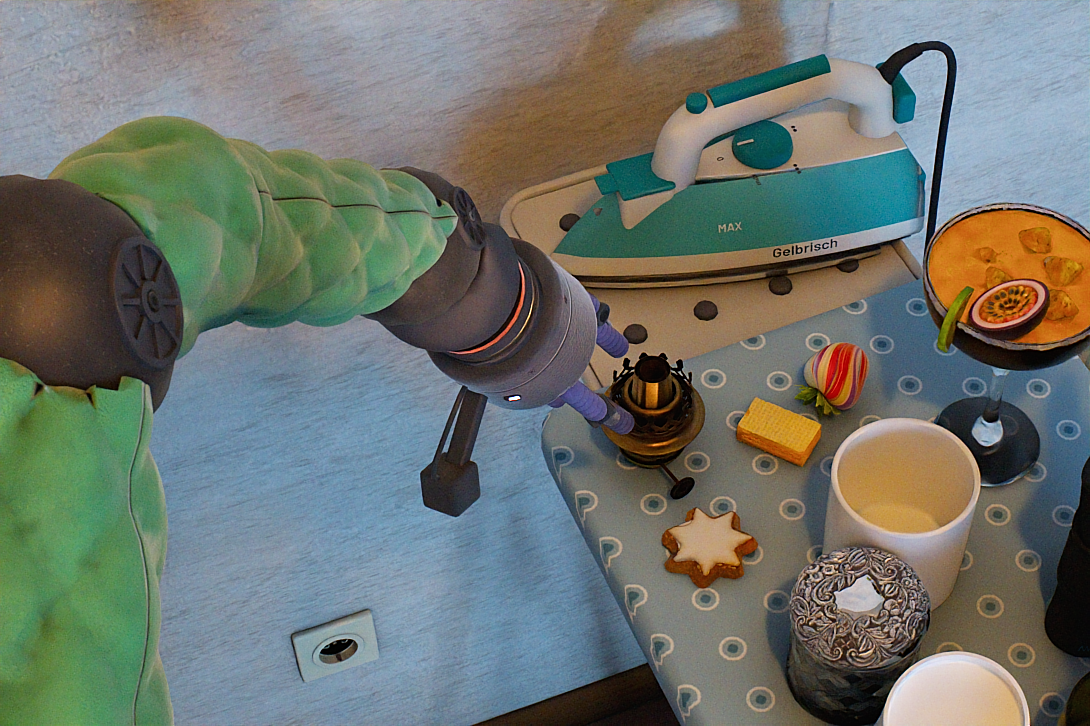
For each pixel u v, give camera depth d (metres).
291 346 1.564
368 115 1.437
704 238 1.388
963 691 0.941
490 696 2.019
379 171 0.901
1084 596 1.110
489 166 1.515
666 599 1.196
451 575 1.849
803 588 1.100
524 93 1.479
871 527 1.116
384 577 1.812
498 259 0.959
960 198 1.762
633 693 2.097
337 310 0.823
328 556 1.760
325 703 1.917
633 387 1.238
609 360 1.370
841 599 1.091
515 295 0.979
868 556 1.112
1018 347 1.115
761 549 1.219
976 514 1.227
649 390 1.226
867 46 1.585
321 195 0.785
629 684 2.087
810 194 1.382
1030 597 1.177
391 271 0.847
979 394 1.299
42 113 1.326
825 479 1.256
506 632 1.949
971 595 1.182
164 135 0.707
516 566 1.878
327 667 1.857
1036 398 1.293
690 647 1.169
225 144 0.717
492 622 1.927
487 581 1.877
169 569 1.691
